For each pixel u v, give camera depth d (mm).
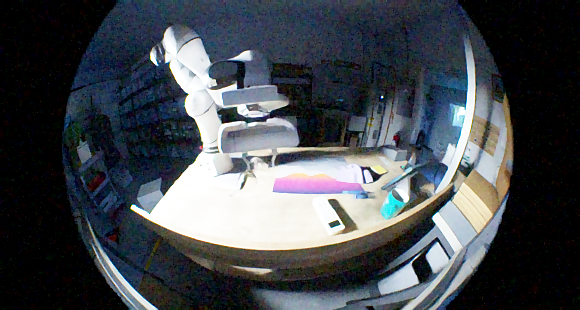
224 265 520
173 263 487
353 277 558
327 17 1680
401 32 1096
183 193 408
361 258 555
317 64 2109
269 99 189
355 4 1011
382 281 322
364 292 404
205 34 1681
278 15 1683
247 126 285
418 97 1313
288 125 306
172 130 1874
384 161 680
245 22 1700
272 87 179
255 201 427
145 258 346
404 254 261
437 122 2274
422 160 2154
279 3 1304
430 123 2576
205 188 459
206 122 430
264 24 1770
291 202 430
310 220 357
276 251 204
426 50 782
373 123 2279
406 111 1597
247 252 208
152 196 737
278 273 523
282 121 303
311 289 525
